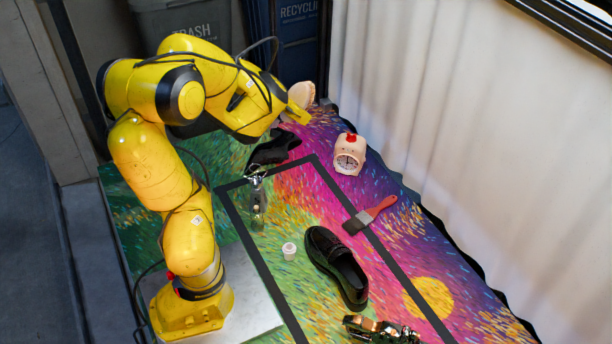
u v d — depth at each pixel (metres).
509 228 1.288
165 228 1.077
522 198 1.216
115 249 2.402
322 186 1.692
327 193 1.670
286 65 2.891
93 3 2.701
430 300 1.396
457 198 1.460
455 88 1.304
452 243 2.457
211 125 2.958
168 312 1.260
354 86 1.806
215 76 1.009
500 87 1.163
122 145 0.890
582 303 1.136
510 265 1.336
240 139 1.264
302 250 1.508
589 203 1.034
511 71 1.114
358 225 1.557
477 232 1.427
